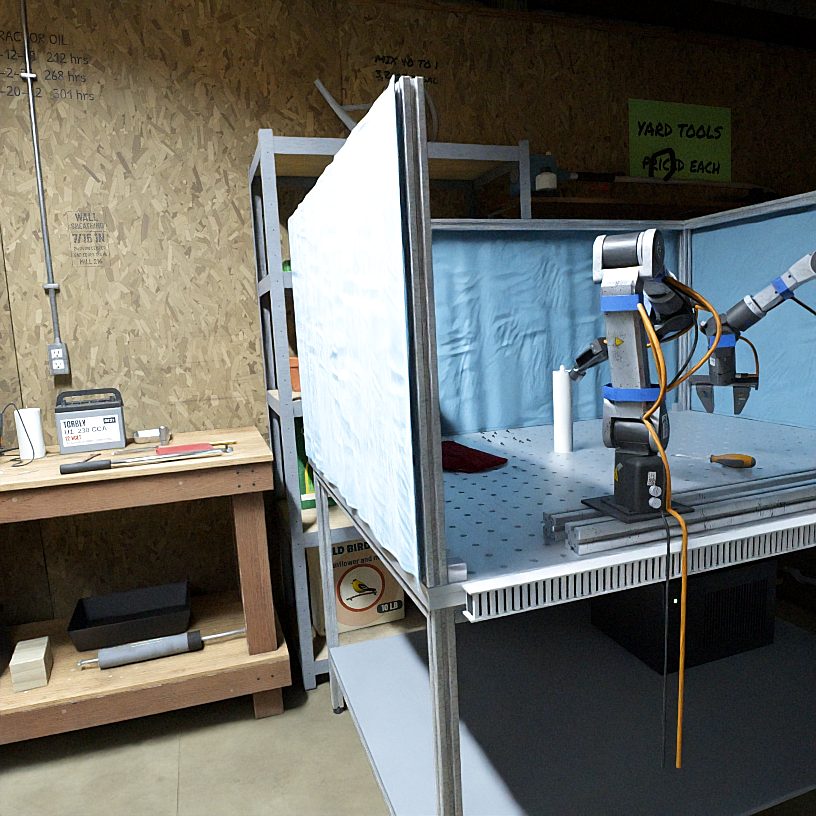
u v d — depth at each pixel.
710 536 0.993
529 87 2.594
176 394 2.295
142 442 2.084
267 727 1.884
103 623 2.147
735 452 1.544
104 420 1.988
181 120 2.191
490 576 0.883
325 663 2.083
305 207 1.465
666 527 0.918
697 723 1.446
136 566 2.320
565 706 1.547
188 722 1.924
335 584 2.223
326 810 1.539
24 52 1.996
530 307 2.025
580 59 2.653
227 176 2.262
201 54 2.185
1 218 2.050
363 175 0.939
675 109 2.832
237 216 2.290
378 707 1.588
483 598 0.848
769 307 1.290
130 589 2.322
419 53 2.431
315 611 2.246
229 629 2.070
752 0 3.072
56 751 1.801
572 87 2.656
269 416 2.371
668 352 2.215
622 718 1.485
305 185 2.311
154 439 2.095
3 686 1.767
